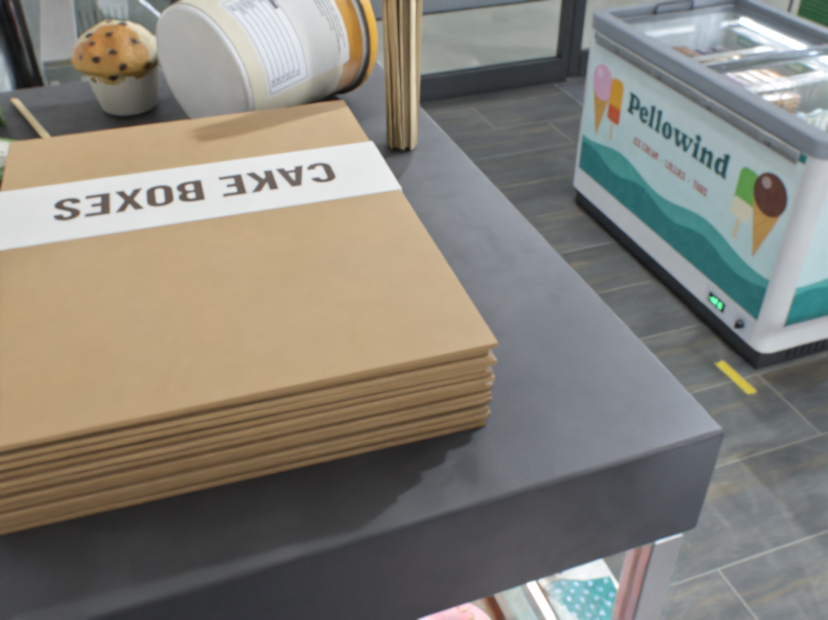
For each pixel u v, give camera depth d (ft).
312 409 1.202
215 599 1.120
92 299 1.334
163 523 1.179
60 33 4.925
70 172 1.695
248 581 1.122
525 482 1.235
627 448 1.289
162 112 2.357
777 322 8.721
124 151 1.772
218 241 1.474
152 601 1.082
